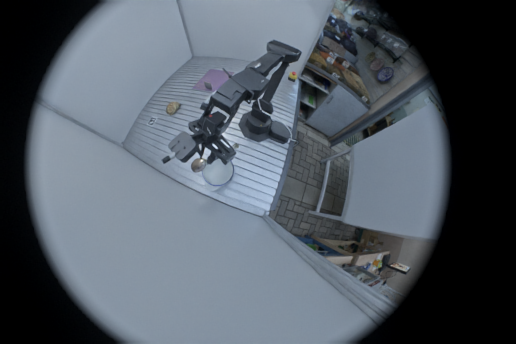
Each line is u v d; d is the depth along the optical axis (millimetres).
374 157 523
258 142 593
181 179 544
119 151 381
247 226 283
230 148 280
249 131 597
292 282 75
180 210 201
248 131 597
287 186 1442
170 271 53
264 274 89
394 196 263
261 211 518
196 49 732
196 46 694
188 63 791
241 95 183
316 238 1120
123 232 58
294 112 651
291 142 603
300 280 78
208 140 242
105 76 231
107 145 312
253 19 372
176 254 78
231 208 475
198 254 95
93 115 272
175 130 606
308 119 1474
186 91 682
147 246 65
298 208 1374
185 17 362
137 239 64
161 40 405
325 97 999
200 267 75
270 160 574
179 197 288
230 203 525
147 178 286
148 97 656
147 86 586
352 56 680
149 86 604
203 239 133
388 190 326
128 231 64
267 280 78
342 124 1154
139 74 454
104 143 302
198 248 106
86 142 145
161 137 609
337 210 1353
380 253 366
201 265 78
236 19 393
